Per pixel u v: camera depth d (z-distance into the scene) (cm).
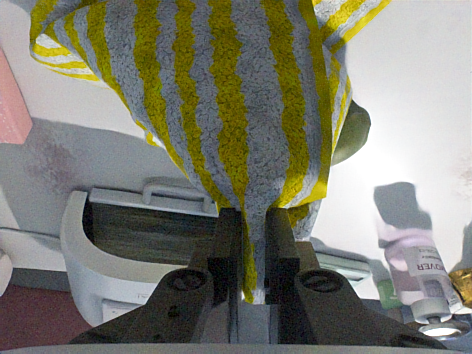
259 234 11.6
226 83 13.2
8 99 26.7
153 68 14.1
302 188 12.7
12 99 27.3
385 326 7.6
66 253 33.3
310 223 13.7
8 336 90.3
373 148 34.0
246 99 12.9
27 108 29.8
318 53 14.9
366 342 6.3
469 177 37.5
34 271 220.6
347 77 20.0
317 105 13.9
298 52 14.6
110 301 35.5
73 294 39.9
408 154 34.7
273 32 14.8
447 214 42.7
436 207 41.6
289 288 9.0
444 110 30.7
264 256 12.7
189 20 14.8
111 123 31.1
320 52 15.0
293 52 14.5
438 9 24.2
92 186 37.6
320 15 23.8
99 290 34.4
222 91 13.1
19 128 28.6
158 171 36.0
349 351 5.2
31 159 34.4
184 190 35.9
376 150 34.2
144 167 35.5
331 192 39.1
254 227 11.5
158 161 34.9
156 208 37.5
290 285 9.0
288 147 12.5
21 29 24.7
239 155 12.1
